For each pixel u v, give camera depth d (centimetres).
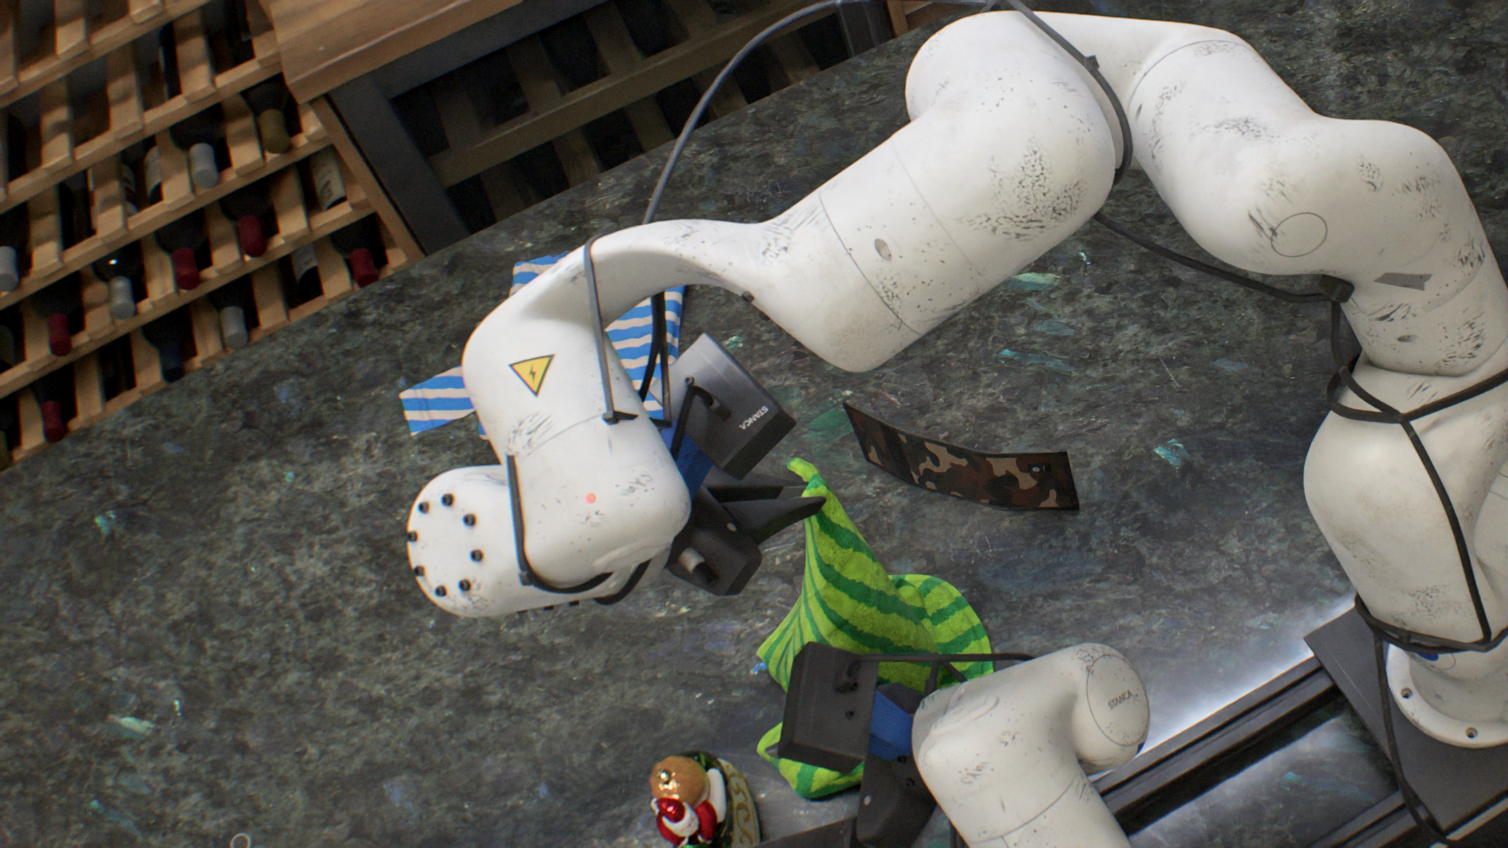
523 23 164.3
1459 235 80.5
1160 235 149.0
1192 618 124.7
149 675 126.9
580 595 81.7
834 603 109.0
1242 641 123.0
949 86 75.8
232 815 118.3
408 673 126.2
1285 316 142.1
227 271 195.6
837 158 158.5
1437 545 82.1
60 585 133.2
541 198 238.4
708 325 146.8
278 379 146.8
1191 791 115.7
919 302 73.3
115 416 145.4
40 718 124.3
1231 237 74.8
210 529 136.4
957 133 72.6
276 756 121.7
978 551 130.0
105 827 117.5
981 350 142.5
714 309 147.9
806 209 74.1
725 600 128.8
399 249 211.7
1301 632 123.1
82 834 117.0
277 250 198.7
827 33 217.3
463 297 151.4
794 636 116.6
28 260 198.7
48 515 138.3
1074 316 144.0
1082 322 143.5
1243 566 127.1
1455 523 81.0
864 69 166.0
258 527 136.2
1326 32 163.7
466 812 118.1
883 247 72.3
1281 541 128.2
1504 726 112.0
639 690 124.1
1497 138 152.9
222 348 203.3
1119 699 91.2
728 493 96.7
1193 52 82.7
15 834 116.8
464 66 210.1
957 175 72.0
